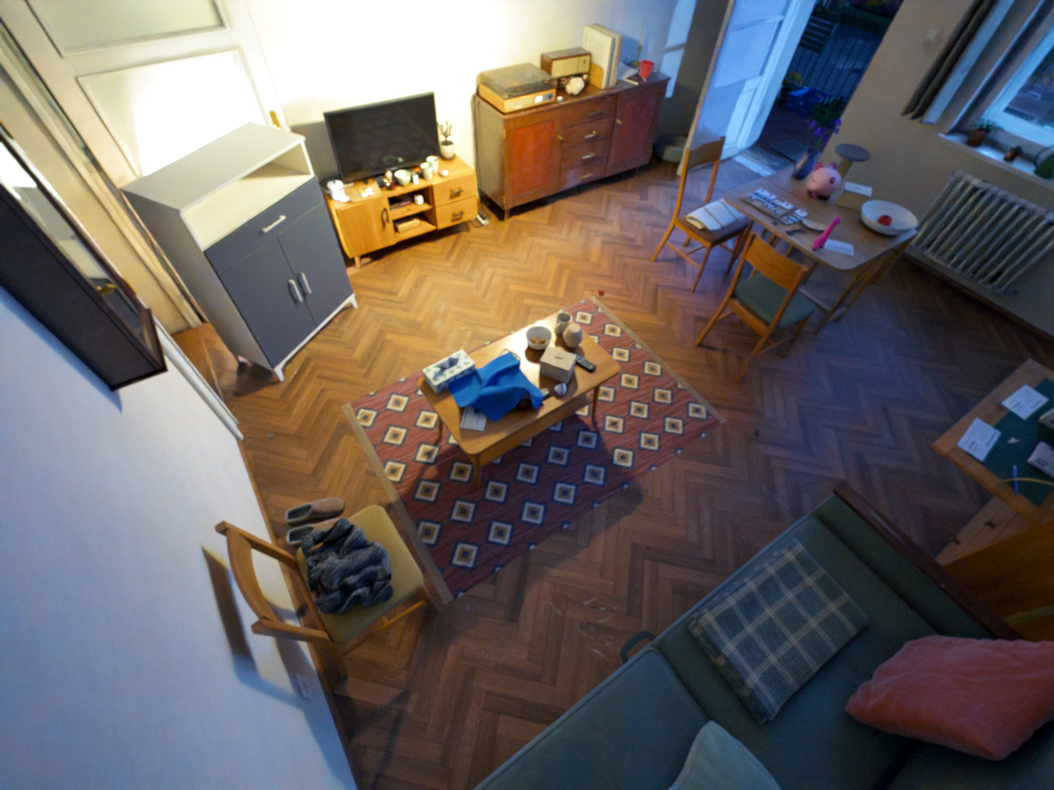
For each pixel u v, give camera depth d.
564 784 1.433
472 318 3.265
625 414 2.823
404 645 2.034
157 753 0.807
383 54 2.988
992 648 1.425
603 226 4.011
